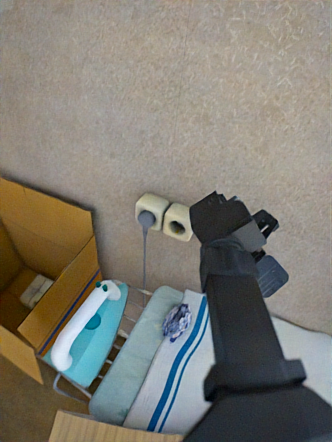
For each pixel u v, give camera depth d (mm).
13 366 1027
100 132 488
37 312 478
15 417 822
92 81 418
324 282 473
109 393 396
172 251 627
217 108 361
